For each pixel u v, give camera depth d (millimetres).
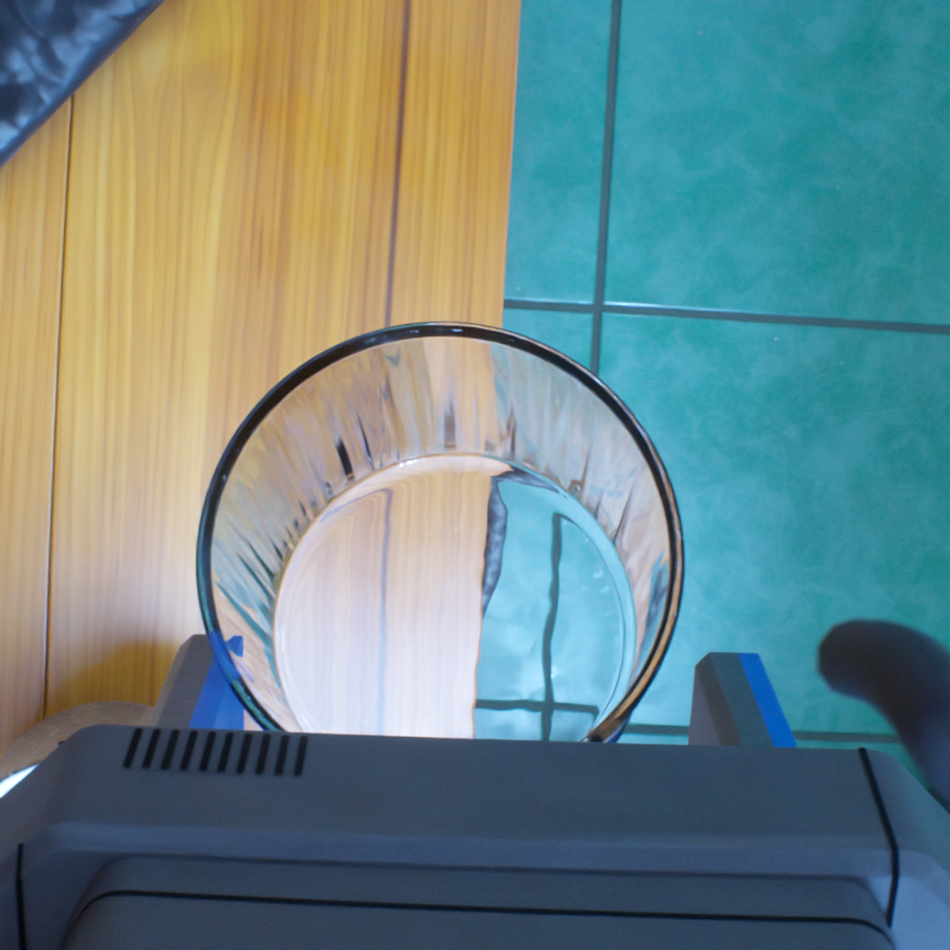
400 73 608
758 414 1529
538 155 1506
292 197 610
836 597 1543
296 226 610
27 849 208
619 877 207
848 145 1516
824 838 210
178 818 209
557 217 1511
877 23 1510
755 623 1542
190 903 199
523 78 1501
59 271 608
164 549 616
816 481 1535
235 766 220
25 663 617
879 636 99
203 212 609
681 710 1545
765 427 1530
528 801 215
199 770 219
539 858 207
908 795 221
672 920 199
